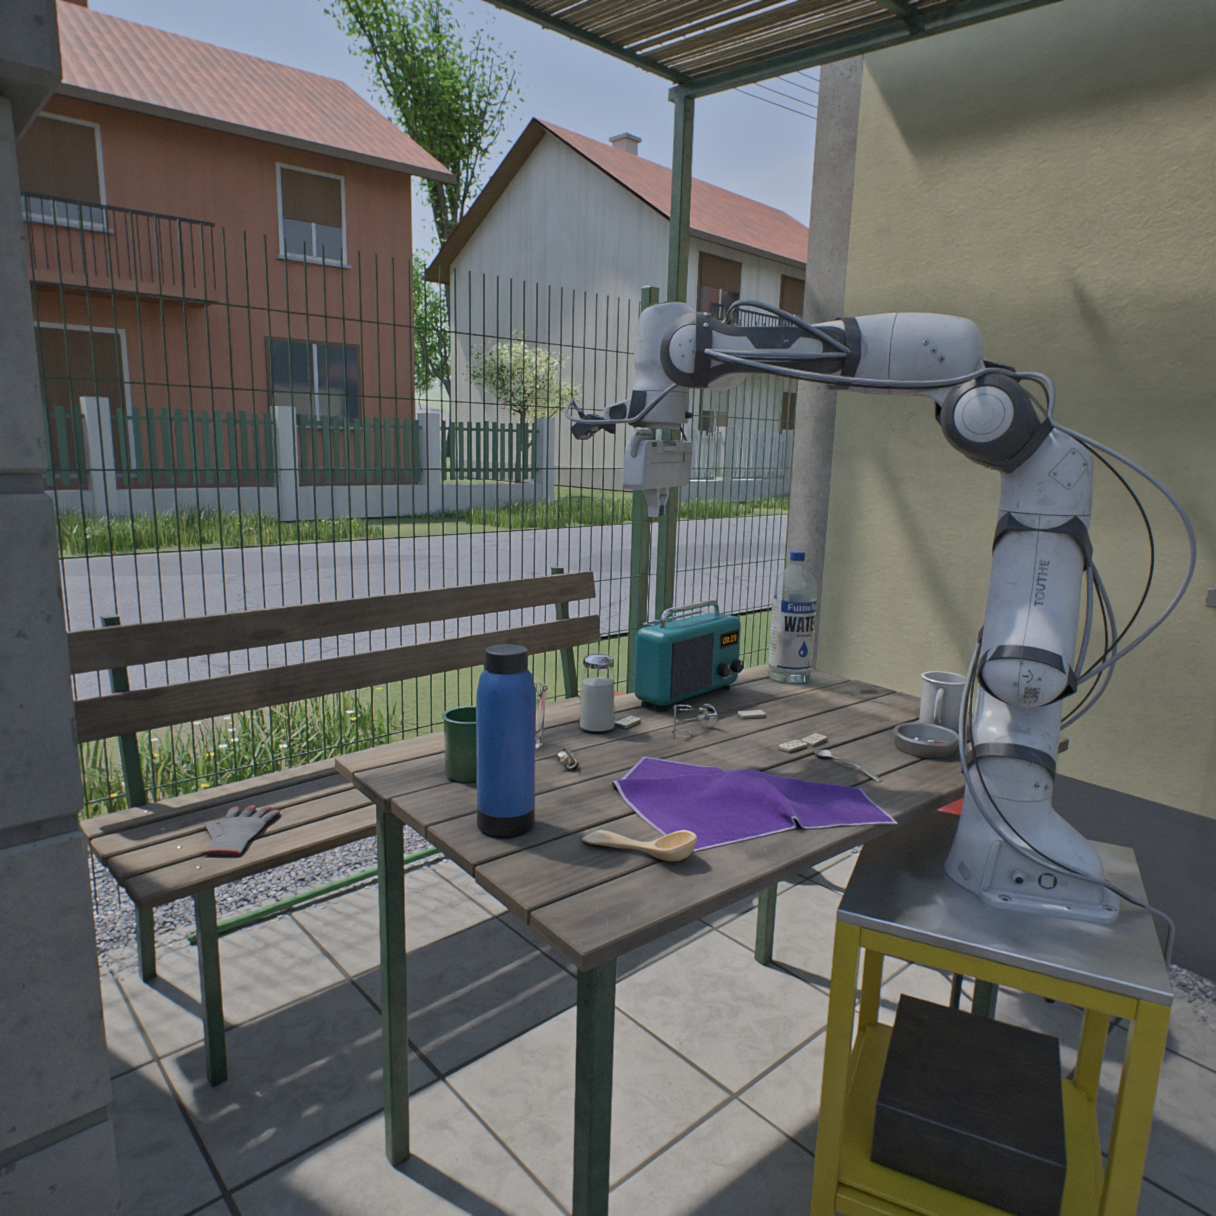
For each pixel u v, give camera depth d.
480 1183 1.445
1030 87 2.139
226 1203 1.397
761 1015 1.889
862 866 1.252
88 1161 0.543
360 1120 1.572
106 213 1.900
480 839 1.082
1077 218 2.093
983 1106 1.222
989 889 1.173
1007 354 2.251
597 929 0.893
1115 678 2.144
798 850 1.079
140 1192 1.412
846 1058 1.164
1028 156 2.160
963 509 2.386
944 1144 1.190
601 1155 0.984
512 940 2.141
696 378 1.183
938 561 2.457
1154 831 2.117
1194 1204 1.447
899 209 2.427
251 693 1.990
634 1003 1.916
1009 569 1.116
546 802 1.197
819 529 2.745
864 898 1.164
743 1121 1.592
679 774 1.307
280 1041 1.766
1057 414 2.176
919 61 2.338
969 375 1.040
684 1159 1.504
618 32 2.425
